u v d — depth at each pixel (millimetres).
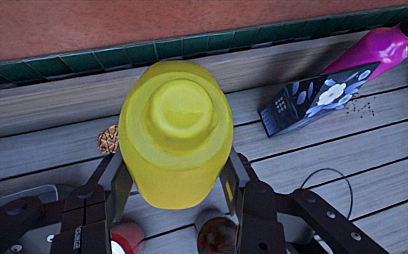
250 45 414
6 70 307
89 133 413
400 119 505
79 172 389
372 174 453
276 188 420
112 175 84
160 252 363
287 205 80
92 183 77
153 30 315
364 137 479
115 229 297
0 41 265
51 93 305
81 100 346
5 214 61
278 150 446
